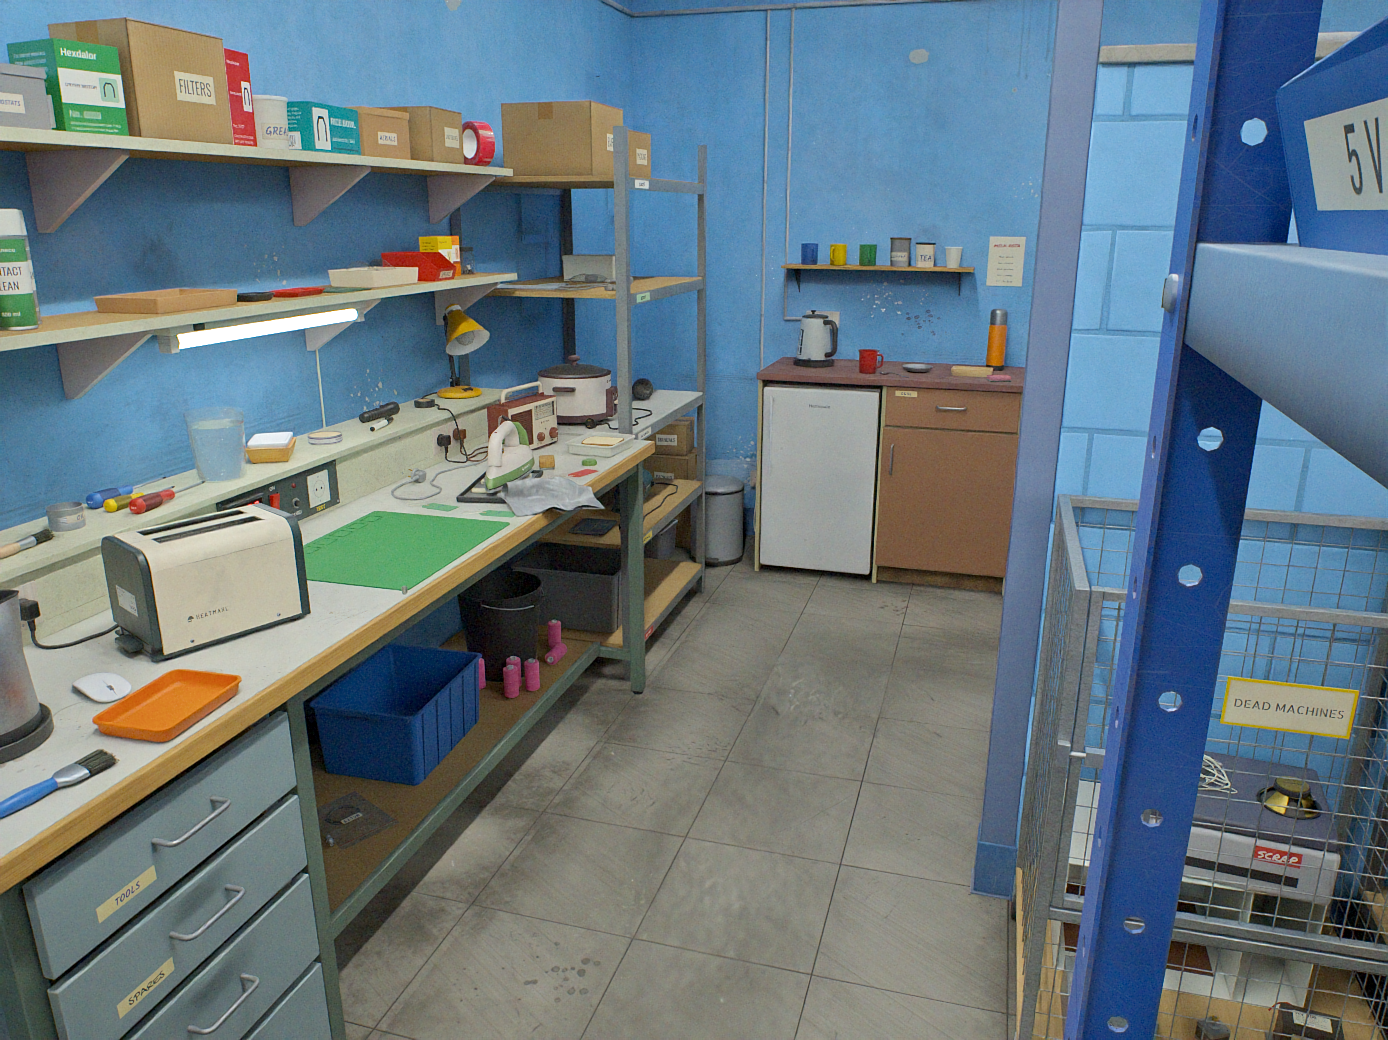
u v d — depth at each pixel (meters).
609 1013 2.039
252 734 1.517
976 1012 2.041
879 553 4.380
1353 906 2.144
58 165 1.785
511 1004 2.062
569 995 2.087
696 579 4.199
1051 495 2.106
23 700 1.341
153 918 1.347
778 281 4.717
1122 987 0.414
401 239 2.981
